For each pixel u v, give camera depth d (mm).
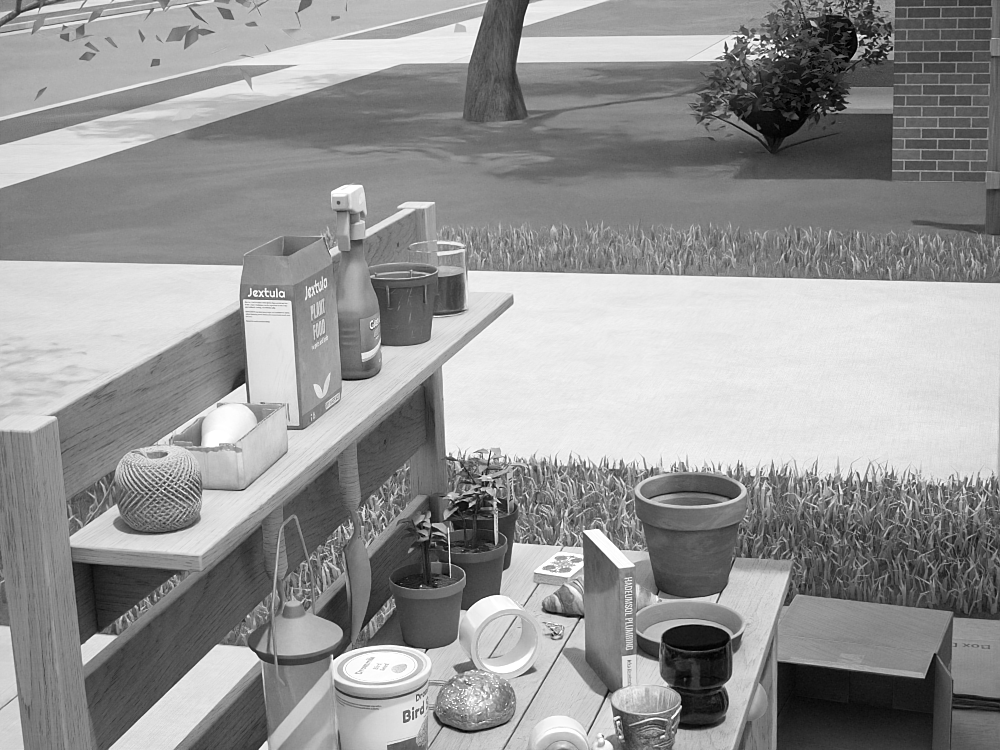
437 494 2460
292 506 2146
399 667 2026
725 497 2542
